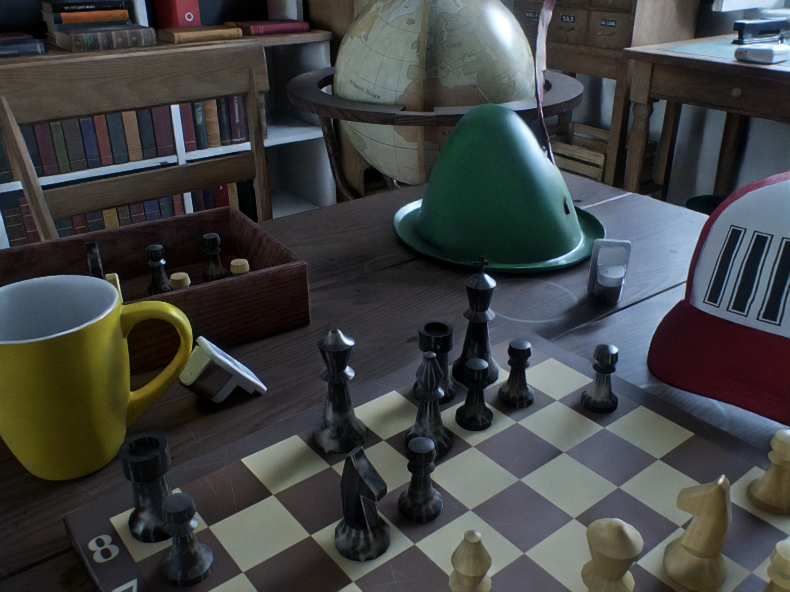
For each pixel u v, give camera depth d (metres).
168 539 0.383
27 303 0.456
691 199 2.304
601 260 0.651
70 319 0.470
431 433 0.441
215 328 0.573
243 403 0.518
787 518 0.396
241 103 2.379
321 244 0.786
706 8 2.533
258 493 0.414
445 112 1.068
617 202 0.908
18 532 0.406
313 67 2.557
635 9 2.164
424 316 0.636
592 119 3.058
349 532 0.370
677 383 0.522
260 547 0.378
